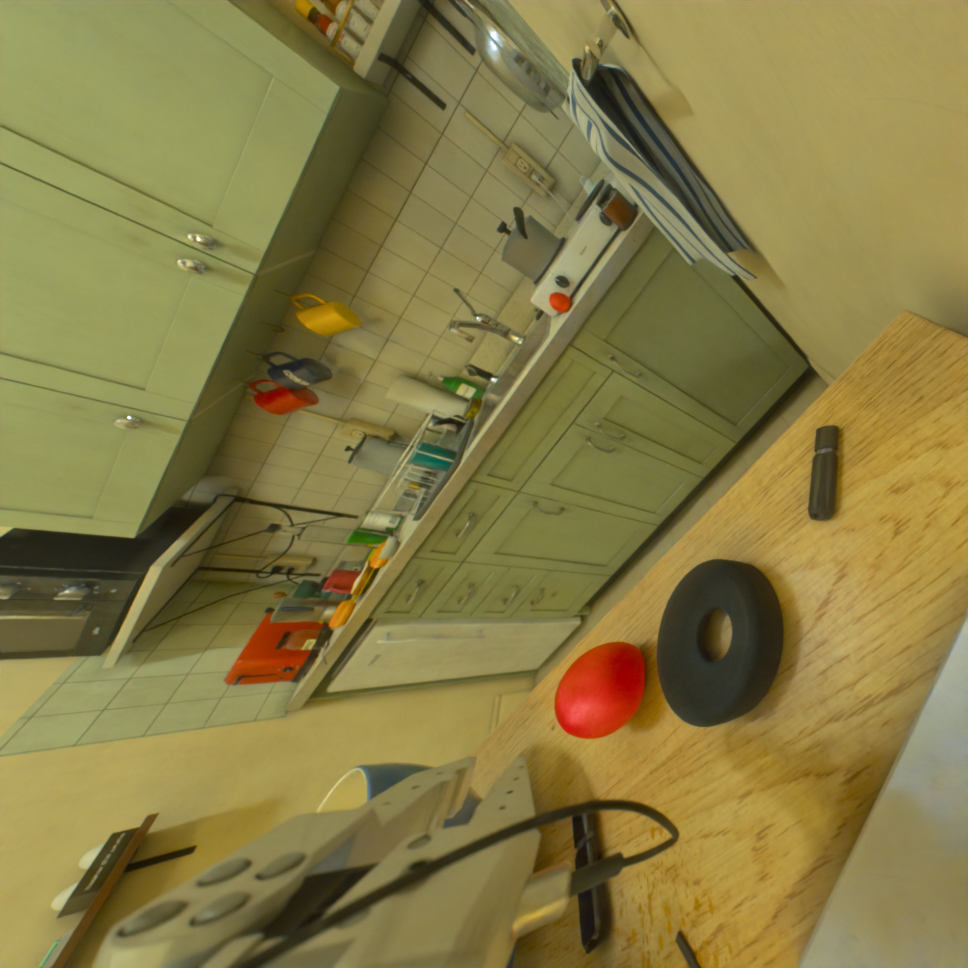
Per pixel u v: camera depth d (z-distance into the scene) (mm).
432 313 1233
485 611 1554
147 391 869
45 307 737
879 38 120
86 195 677
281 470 1324
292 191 779
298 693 1329
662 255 969
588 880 98
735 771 175
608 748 235
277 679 1348
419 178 1028
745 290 1326
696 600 214
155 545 1128
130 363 834
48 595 985
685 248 690
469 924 70
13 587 937
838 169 201
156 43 622
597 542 1597
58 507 931
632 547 1723
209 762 1188
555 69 761
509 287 1284
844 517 193
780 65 171
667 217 538
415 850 85
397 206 1043
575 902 203
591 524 1508
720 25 183
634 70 350
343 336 1168
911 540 167
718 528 252
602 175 1191
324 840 82
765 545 220
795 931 136
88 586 1013
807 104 177
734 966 144
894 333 223
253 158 732
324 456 1357
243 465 1264
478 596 1468
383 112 928
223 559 1425
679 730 205
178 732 1186
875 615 163
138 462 940
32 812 962
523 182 1129
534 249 923
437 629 1452
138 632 1196
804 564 197
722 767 180
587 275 1001
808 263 394
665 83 310
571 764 251
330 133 780
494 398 1316
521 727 308
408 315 1208
